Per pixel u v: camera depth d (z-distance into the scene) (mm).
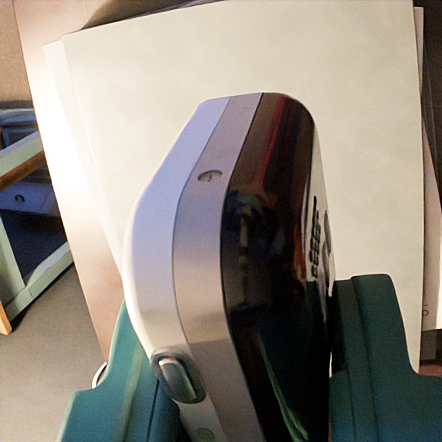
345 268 360
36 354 1121
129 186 377
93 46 329
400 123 299
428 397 64
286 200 65
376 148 312
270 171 68
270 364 65
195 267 60
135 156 363
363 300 81
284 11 286
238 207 62
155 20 309
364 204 333
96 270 511
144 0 347
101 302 534
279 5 285
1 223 1156
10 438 901
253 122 81
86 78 343
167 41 314
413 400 64
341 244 352
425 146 308
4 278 1181
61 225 1686
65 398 994
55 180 470
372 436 62
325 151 322
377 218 335
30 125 1494
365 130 308
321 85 302
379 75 289
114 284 510
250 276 59
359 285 85
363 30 278
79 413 70
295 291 62
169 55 319
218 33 303
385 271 353
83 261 512
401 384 67
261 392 68
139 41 319
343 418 66
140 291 62
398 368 70
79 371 1064
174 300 61
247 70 310
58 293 1334
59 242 1583
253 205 62
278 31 293
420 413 63
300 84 305
